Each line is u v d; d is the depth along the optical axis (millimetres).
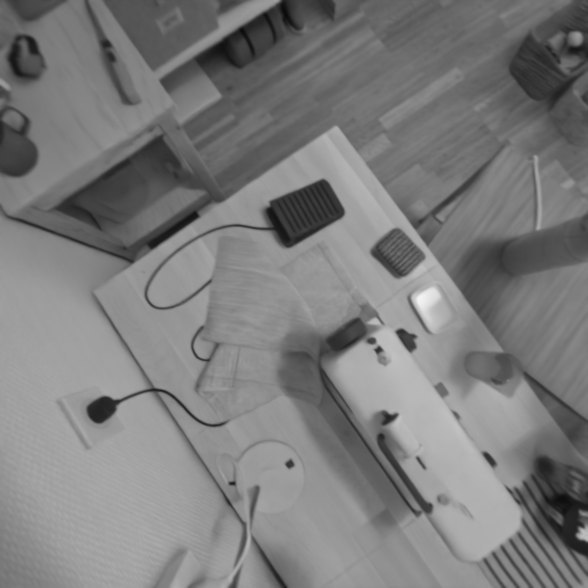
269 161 1480
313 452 668
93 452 453
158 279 695
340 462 666
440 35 1523
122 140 599
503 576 648
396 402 472
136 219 950
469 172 1473
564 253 636
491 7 1533
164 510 505
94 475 431
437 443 468
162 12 981
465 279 819
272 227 703
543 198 834
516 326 810
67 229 719
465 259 823
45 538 330
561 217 830
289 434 671
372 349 478
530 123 1490
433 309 685
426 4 1535
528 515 656
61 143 593
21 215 608
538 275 819
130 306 691
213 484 675
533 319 811
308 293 688
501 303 814
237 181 1473
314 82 1507
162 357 683
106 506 418
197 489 615
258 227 689
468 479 464
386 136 1487
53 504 359
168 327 687
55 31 610
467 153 1480
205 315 689
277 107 1499
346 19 1531
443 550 653
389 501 660
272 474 644
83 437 445
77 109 598
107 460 466
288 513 659
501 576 648
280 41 1523
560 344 806
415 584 648
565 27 1492
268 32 1409
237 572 438
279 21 1406
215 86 1508
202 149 1485
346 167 712
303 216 659
